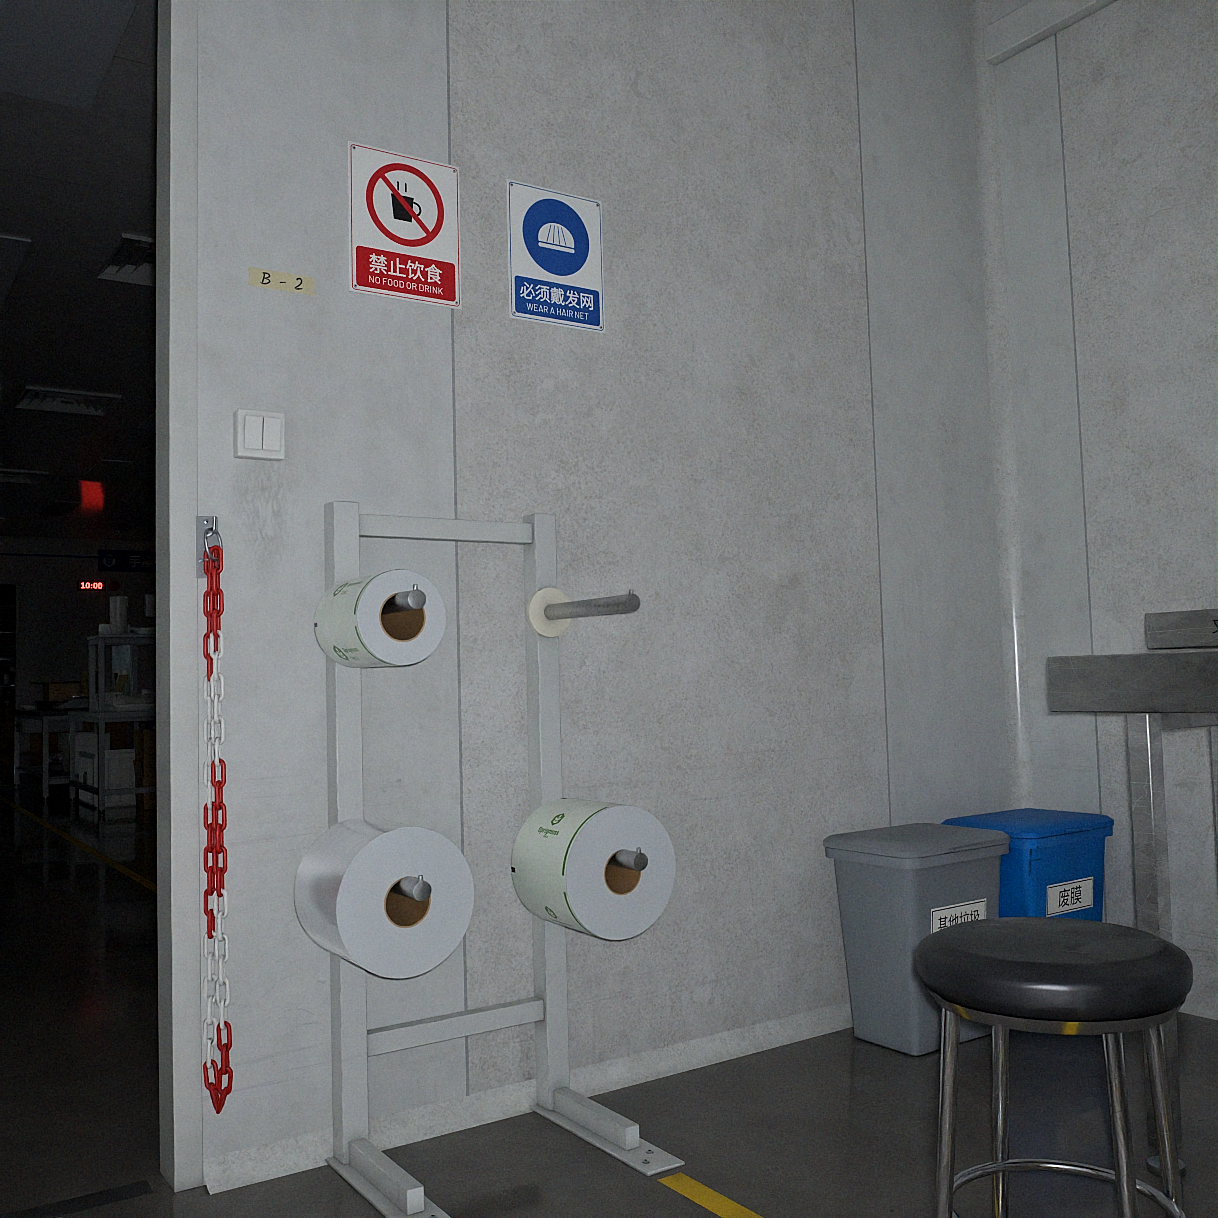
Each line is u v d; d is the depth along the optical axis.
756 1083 2.413
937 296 3.207
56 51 4.041
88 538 17.114
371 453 2.249
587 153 2.583
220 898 2.033
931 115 3.250
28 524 15.514
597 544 2.525
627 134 2.649
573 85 2.575
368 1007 2.167
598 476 2.538
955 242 3.267
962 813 3.115
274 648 2.117
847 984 2.841
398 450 2.281
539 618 2.324
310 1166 2.048
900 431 3.084
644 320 2.638
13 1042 2.819
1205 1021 2.724
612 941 2.474
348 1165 2.038
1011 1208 1.813
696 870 2.611
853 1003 2.687
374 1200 1.895
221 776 1.991
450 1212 1.859
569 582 2.478
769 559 2.796
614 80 2.639
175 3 2.094
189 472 2.052
